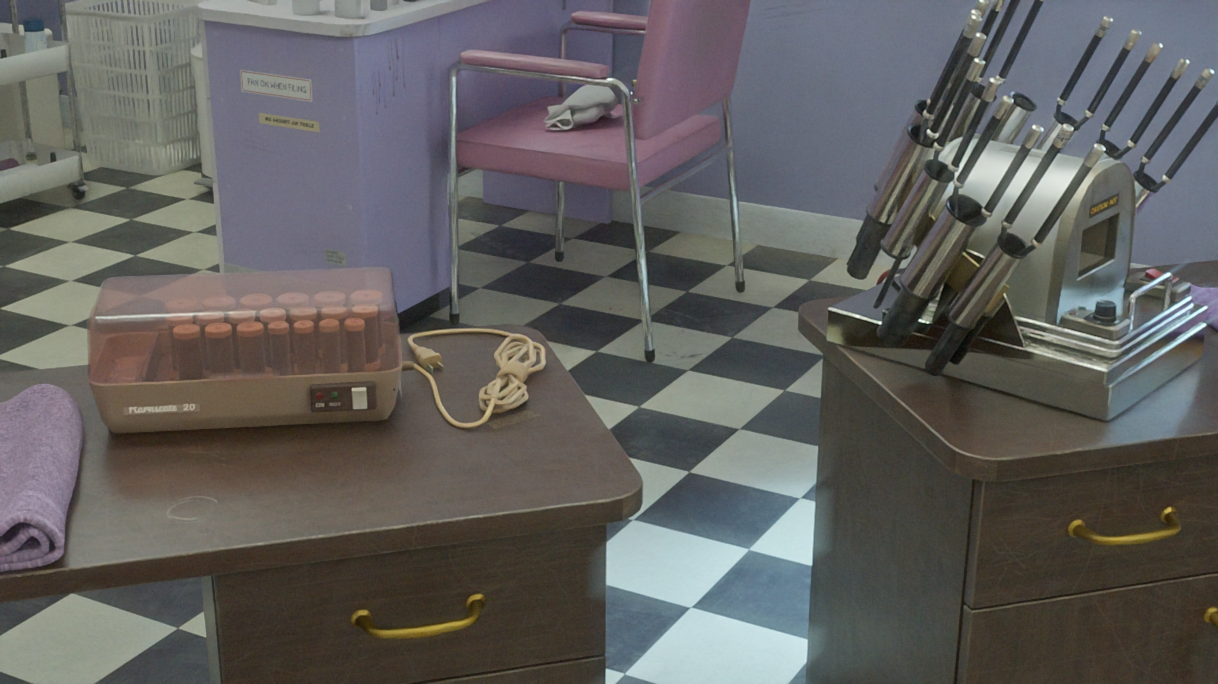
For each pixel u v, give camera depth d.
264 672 1.614
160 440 1.730
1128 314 1.809
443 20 3.996
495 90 4.250
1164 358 1.861
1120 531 1.819
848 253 4.610
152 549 1.517
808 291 4.383
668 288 4.398
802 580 2.996
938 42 4.320
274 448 1.714
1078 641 1.857
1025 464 1.709
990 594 1.800
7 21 5.870
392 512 1.586
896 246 1.855
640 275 3.851
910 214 1.827
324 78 3.778
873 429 1.992
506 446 1.721
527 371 1.863
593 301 4.305
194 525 1.560
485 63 3.837
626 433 3.566
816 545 2.200
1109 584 1.841
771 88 4.581
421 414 1.793
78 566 1.488
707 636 2.821
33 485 1.527
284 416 1.751
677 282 4.441
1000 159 1.878
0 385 1.859
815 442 3.529
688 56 3.819
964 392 1.856
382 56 3.808
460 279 4.454
